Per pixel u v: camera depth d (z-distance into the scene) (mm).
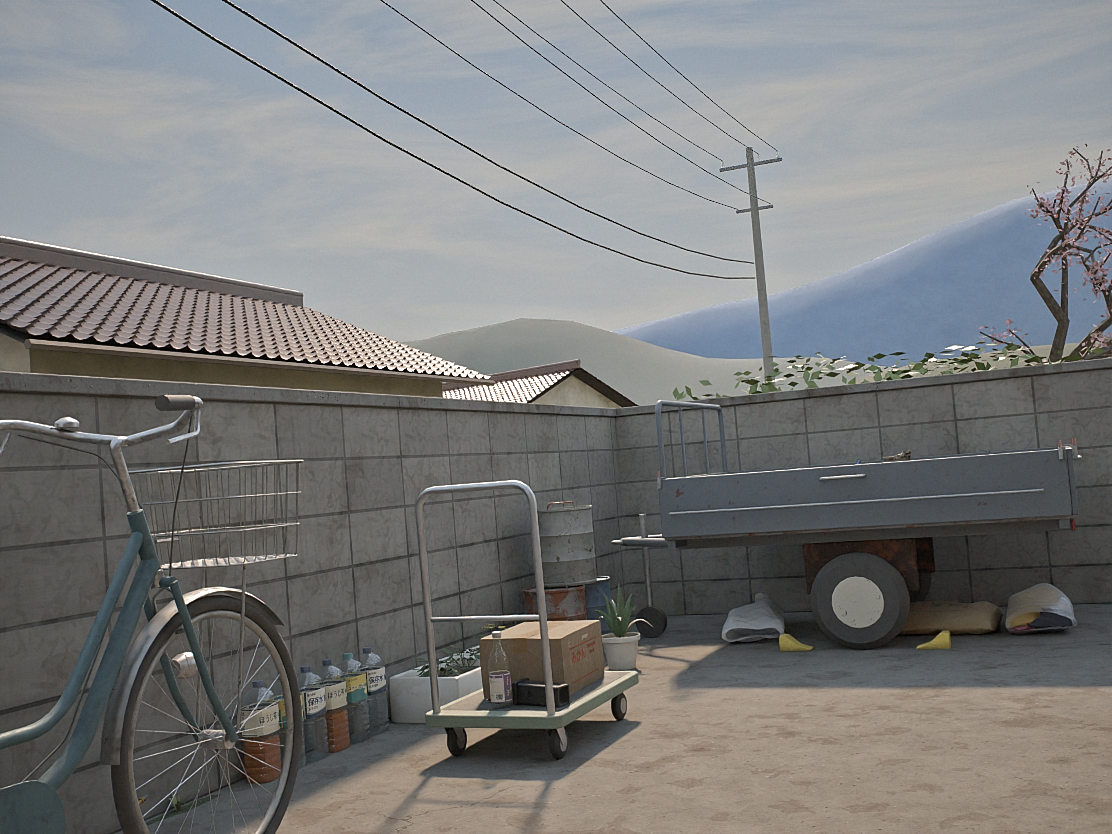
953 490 4818
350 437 4329
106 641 3146
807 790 3012
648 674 4903
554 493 6009
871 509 4953
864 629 5043
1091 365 5867
